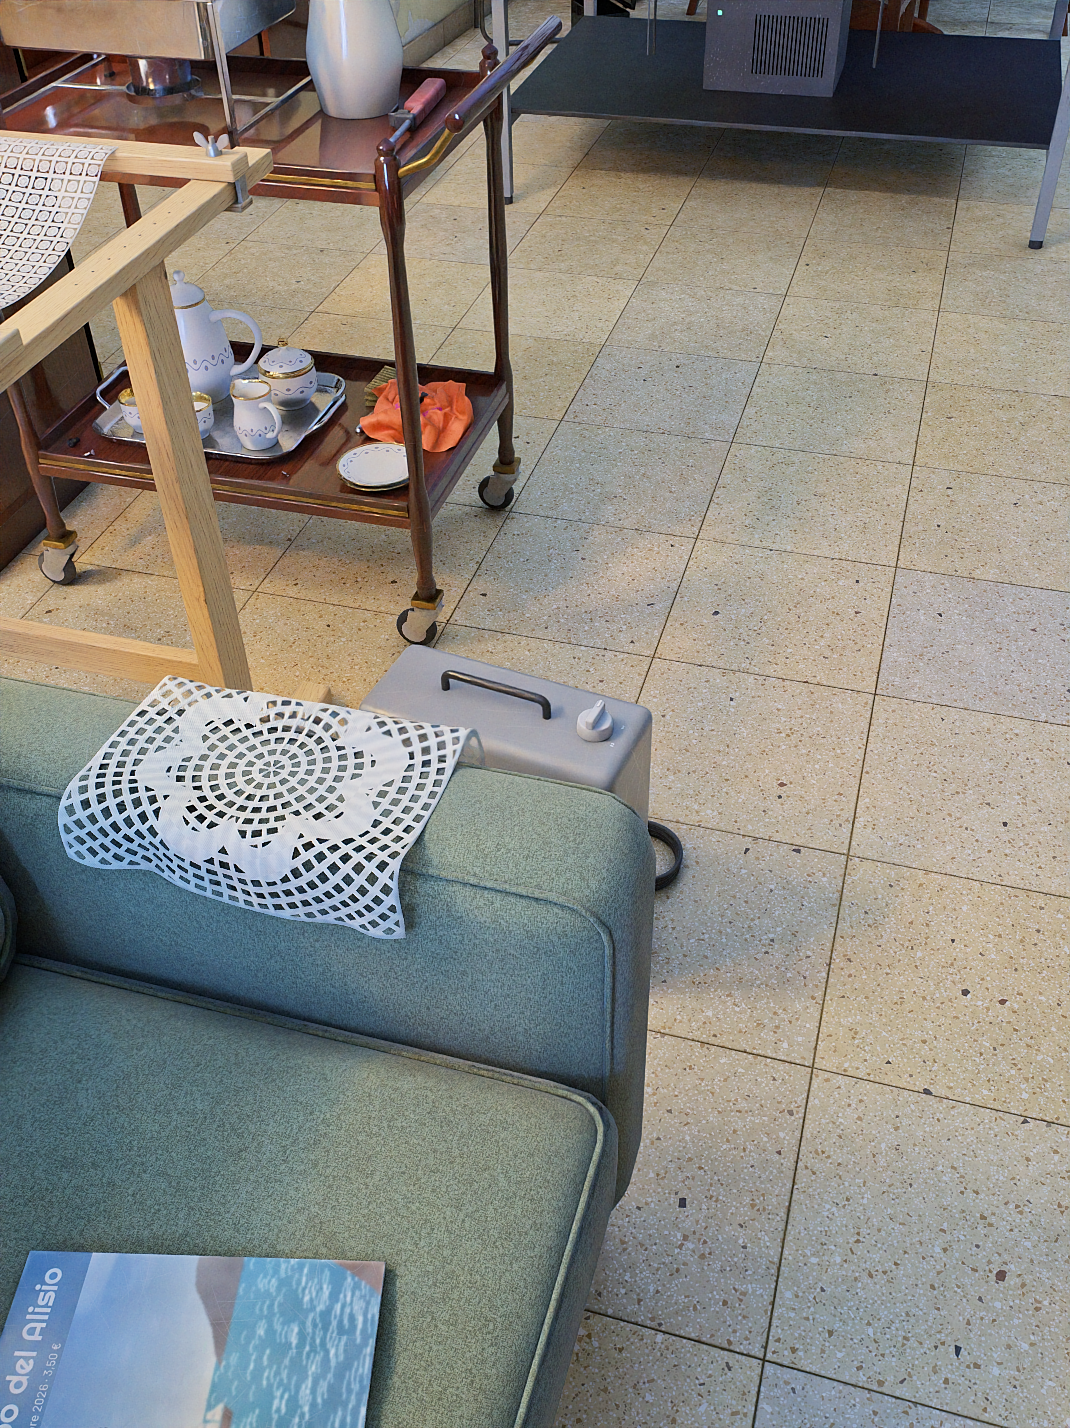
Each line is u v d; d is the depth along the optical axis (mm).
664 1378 1260
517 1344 876
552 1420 896
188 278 3159
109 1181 959
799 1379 1257
